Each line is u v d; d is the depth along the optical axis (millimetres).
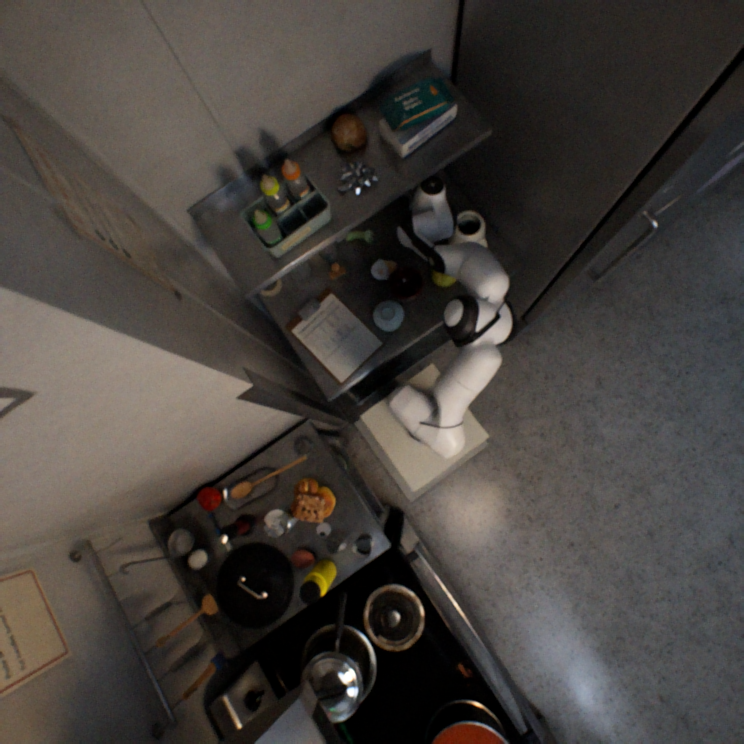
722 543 2144
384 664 1360
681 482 2212
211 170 1149
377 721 1332
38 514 844
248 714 1163
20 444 594
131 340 543
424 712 1325
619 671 2081
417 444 1540
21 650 840
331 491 1458
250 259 1205
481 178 1579
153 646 1131
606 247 1238
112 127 906
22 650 841
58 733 814
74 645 945
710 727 2007
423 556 1456
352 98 1228
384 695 1344
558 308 2299
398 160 1222
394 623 1368
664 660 2073
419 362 2234
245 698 1185
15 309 397
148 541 1363
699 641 2075
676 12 711
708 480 2203
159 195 1119
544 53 993
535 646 2132
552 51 971
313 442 1510
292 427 1574
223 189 1223
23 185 532
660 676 2062
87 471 808
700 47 711
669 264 2426
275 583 1408
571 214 1257
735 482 2190
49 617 928
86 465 783
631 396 2312
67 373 523
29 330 429
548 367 2379
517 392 2369
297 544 1451
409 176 1209
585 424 2306
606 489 2237
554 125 1103
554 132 1117
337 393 1541
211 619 1372
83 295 493
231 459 1427
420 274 1509
